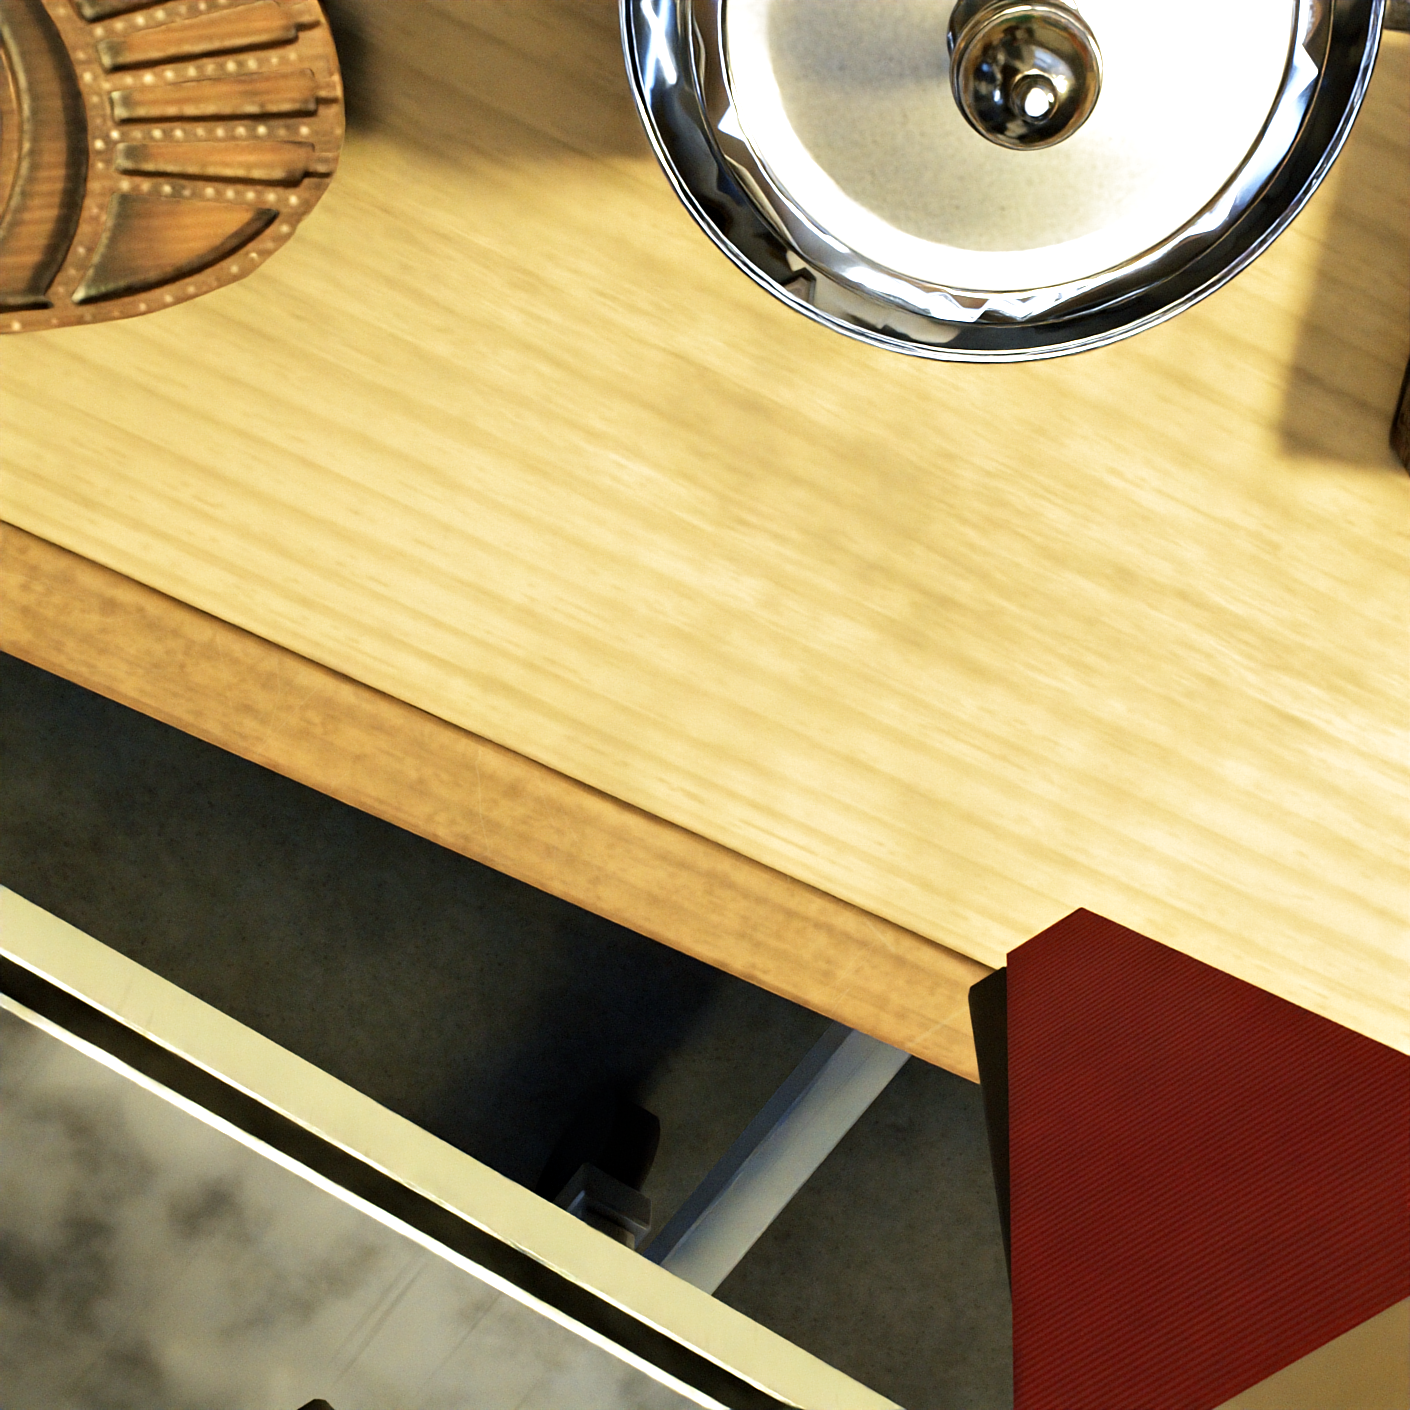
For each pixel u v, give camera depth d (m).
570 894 0.547
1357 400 0.511
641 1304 0.761
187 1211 0.722
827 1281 1.640
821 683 0.531
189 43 0.453
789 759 0.536
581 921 1.556
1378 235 0.500
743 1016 1.577
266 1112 0.726
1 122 0.454
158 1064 0.716
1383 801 0.540
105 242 0.464
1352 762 0.537
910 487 0.517
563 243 0.500
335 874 1.545
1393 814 0.541
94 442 0.513
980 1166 1.613
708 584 0.523
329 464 0.515
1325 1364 0.081
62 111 0.457
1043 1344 0.096
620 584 0.523
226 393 0.510
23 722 1.511
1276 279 0.503
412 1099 1.595
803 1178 1.371
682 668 0.530
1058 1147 0.106
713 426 0.512
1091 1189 0.102
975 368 0.509
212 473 0.515
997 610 0.526
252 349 0.507
